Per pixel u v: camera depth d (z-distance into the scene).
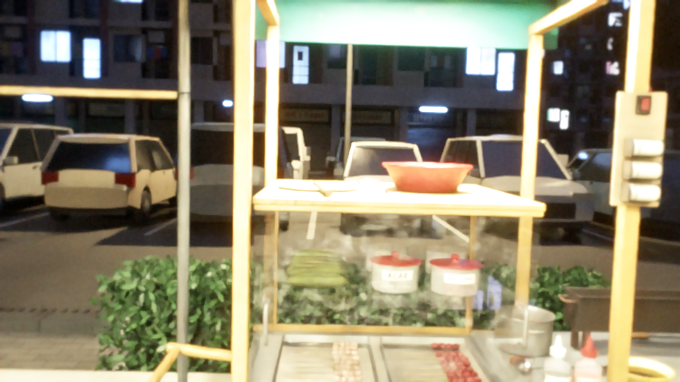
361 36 1.817
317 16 1.808
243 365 1.222
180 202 1.885
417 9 1.815
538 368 1.553
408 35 1.821
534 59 1.798
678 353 1.735
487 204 1.232
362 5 1.809
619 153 1.195
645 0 1.180
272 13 1.609
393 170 1.476
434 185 1.437
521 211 1.235
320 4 1.806
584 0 1.435
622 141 1.193
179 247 1.900
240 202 1.193
